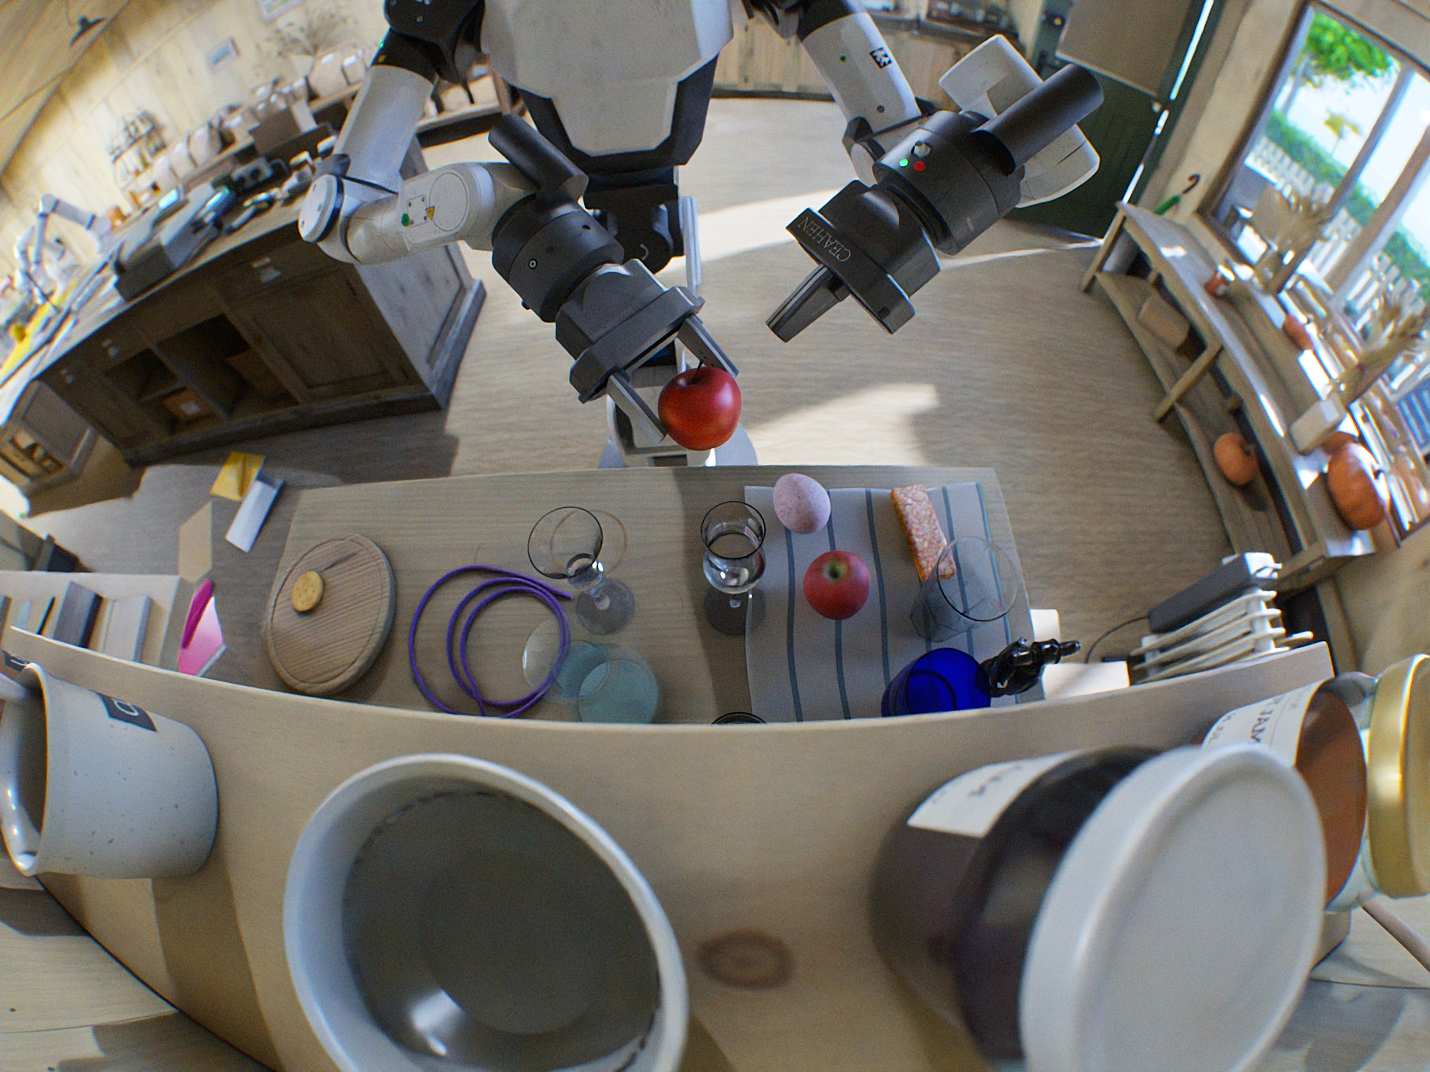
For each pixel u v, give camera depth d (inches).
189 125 93.44
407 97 15.29
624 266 14.46
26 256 49.72
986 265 85.01
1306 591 49.37
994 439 66.77
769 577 22.43
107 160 82.05
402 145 16.82
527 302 14.62
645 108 18.33
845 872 5.26
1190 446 67.00
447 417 70.48
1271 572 31.55
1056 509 61.96
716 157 103.73
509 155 12.71
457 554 23.27
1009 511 61.91
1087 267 87.73
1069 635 54.67
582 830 3.95
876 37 15.25
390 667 20.95
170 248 37.10
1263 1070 2.00
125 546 63.70
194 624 56.89
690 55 15.81
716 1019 4.52
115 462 74.34
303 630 20.94
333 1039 2.86
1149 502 62.31
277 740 5.84
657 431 15.07
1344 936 3.19
